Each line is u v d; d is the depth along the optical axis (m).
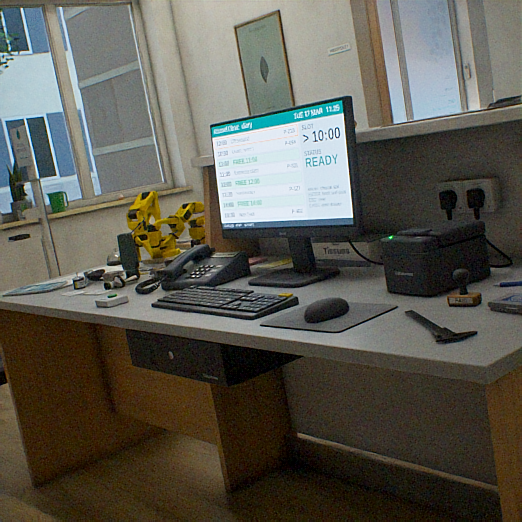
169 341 1.806
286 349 1.475
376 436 2.382
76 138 5.837
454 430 2.136
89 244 5.737
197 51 6.044
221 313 1.760
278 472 2.622
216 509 2.432
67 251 5.625
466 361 1.164
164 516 2.445
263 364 1.728
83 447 2.973
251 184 2.104
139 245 2.670
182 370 1.793
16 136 4.360
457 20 8.822
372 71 4.925
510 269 1.731
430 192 2.004
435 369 1.204
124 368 2.896
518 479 1.189
